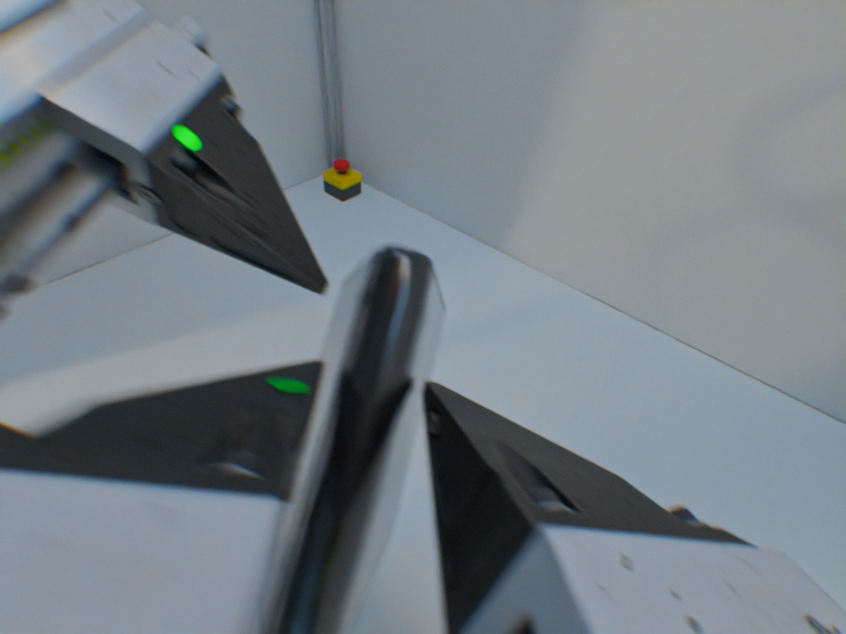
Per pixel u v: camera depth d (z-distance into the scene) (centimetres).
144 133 8.3
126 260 58.9
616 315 61.9
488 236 72.1
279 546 5.8
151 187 9.4
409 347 8.6
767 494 41.9
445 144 66.1
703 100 40.9
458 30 53.4
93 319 49.7
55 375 43.2
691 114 42.2
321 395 10.8
